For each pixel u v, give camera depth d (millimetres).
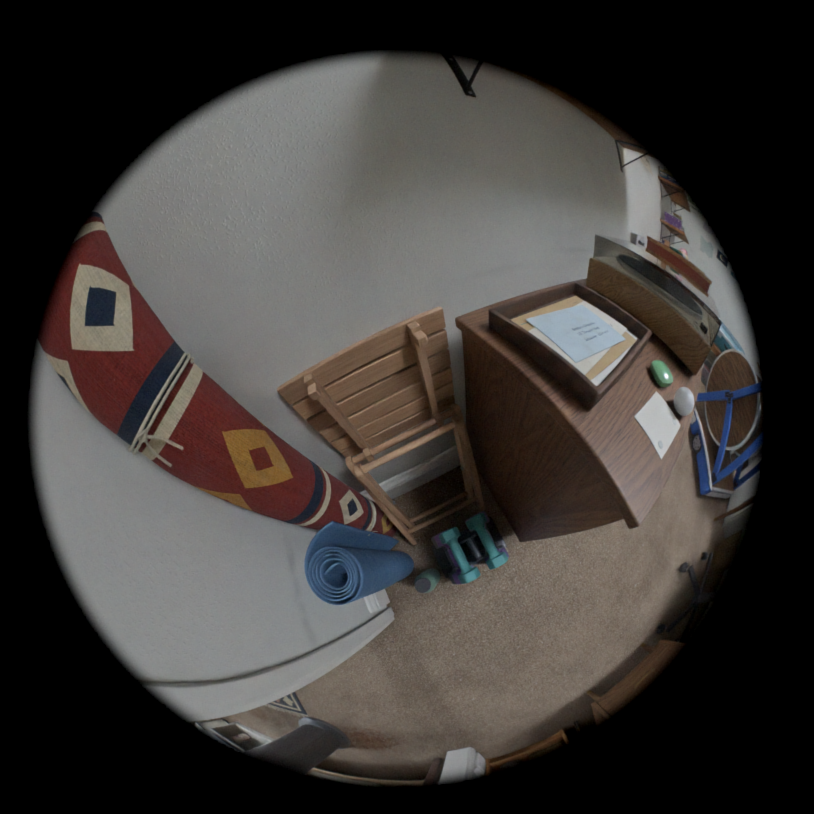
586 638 282
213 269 170
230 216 129
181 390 154
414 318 349
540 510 355
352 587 329
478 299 369
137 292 80
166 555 134
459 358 474
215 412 199
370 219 210
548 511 322
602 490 168
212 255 155
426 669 439
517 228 259
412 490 924
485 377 377
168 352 136
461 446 543
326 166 128
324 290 269
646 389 164
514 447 383
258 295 232
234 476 224
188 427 162
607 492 159
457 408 527
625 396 176
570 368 190
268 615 234
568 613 406
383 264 270
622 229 230
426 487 915
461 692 321
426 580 520
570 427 193
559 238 280
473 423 567
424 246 263
